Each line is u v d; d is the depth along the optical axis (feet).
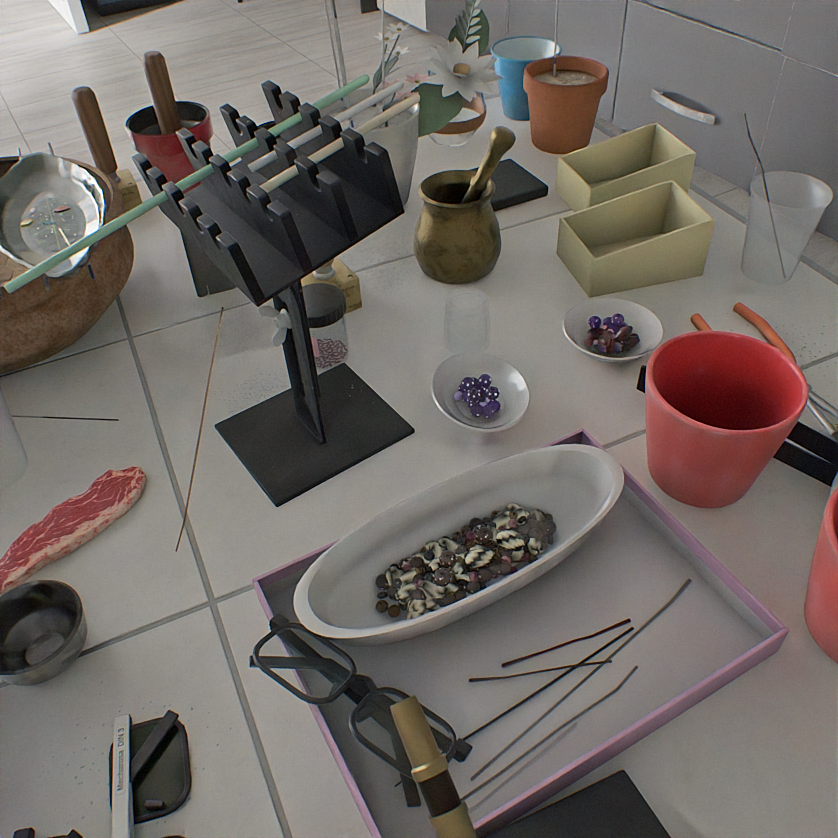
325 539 1.856
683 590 1.701
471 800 1.402
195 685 1.598
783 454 1.943
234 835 1.384
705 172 8.189
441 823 0.963
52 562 1.839
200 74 10.888
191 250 2.479
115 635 1.690
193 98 10.258
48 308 2.182
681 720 1.501
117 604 1.747
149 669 1.628
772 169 6.939
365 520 1.892
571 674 1.571
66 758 1.496
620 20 7.858
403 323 2.455
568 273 2.617
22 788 1.457
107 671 1.628
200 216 1.452
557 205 2.947
